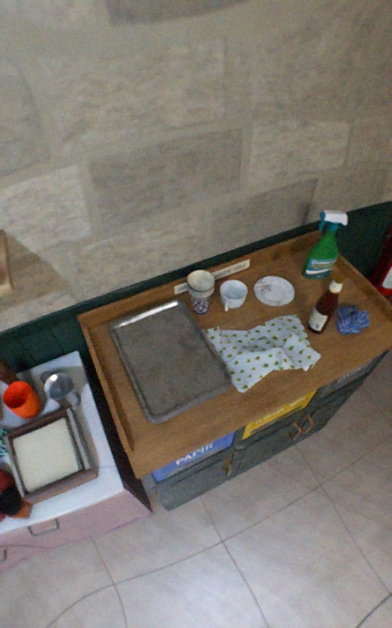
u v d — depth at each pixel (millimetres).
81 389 1046
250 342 1015
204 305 1047
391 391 1975
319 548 1463
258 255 1167
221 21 574
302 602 1321
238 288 1109
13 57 493
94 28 506
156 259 1002
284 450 1705
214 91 679
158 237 943
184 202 895
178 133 738
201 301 1022
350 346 1002
